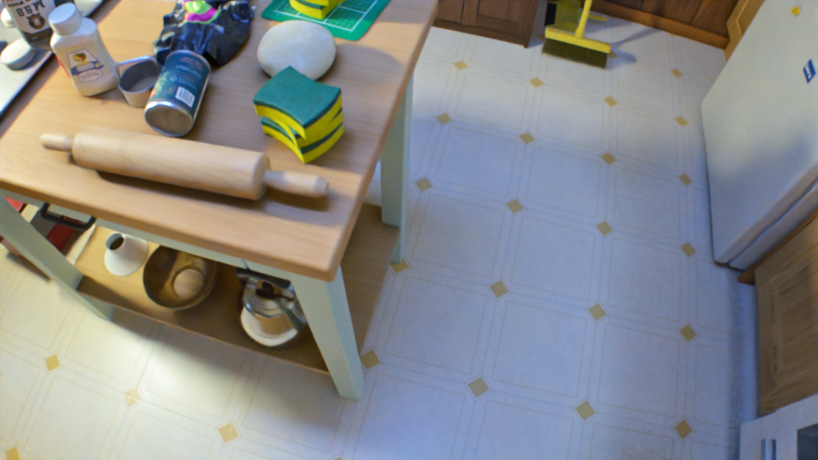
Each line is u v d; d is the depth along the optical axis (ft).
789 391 3.802
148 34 2.493
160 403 4.280
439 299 4.954
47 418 4.088
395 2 2.674
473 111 6.183
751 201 4.585
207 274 4.091
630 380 4.625
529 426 4.386
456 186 5.616
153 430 4.153
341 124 2.131
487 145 5.927
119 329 4.591
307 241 1.922
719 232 5.153
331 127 2.055
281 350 3.882
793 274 4.192
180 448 4.100
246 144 2.138
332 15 2.582
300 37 2.214
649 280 5.164
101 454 3.992
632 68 6.810
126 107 2.225
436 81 6.409
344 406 4.399
